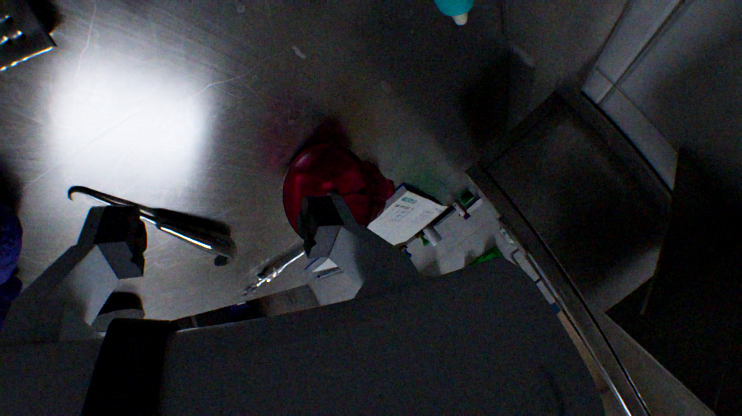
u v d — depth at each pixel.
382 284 0.073
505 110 0.406
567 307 0.215
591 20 0.105
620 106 0.150
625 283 0.184
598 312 0.197
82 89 0.074
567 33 0.133
